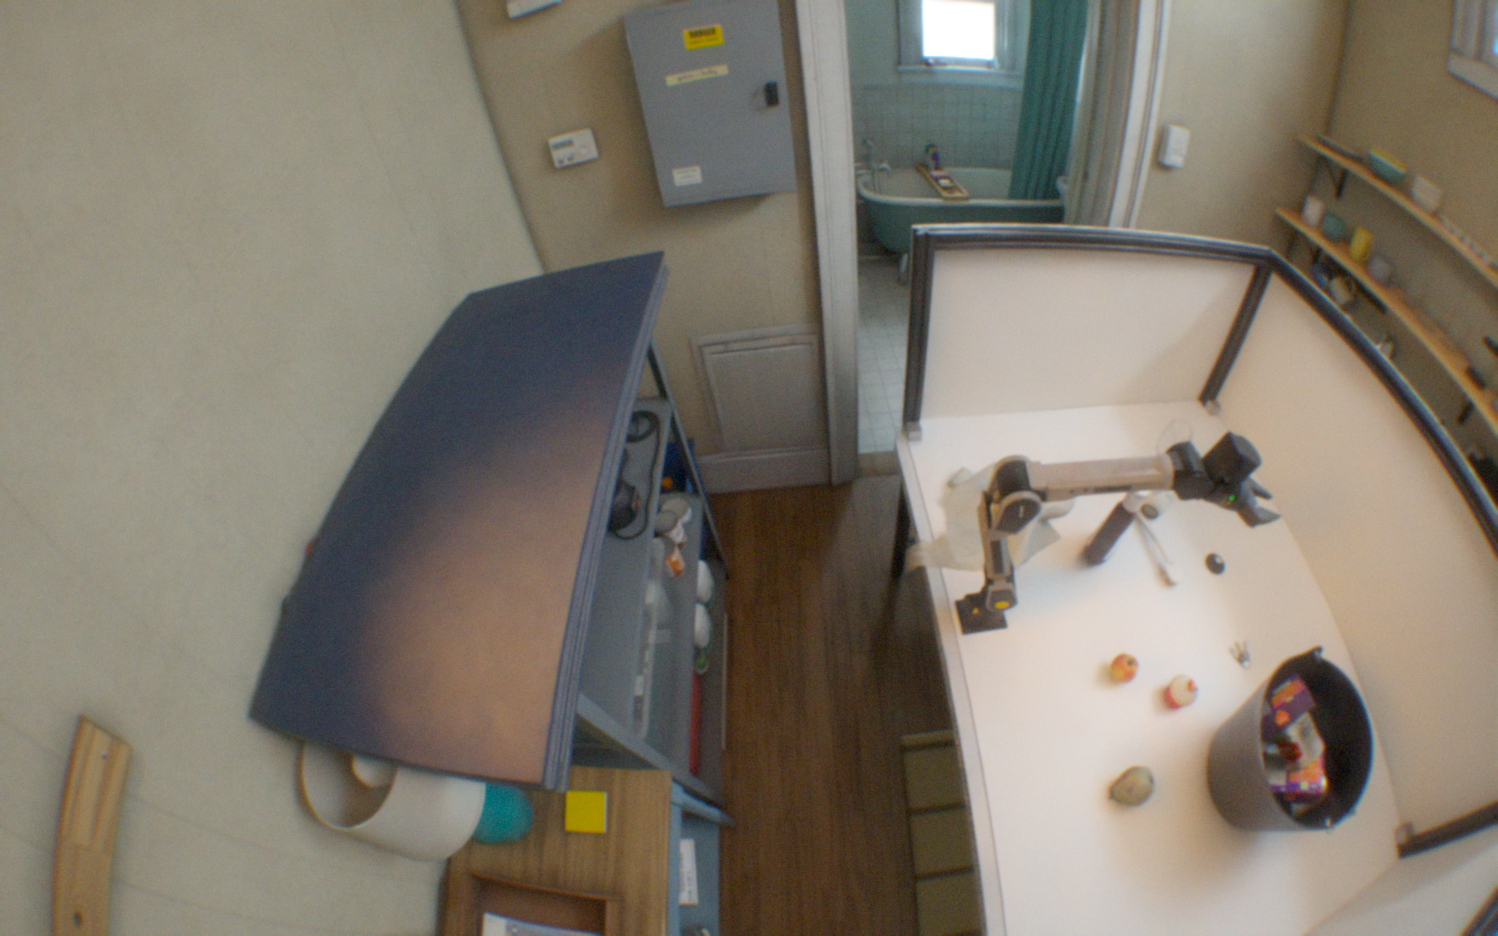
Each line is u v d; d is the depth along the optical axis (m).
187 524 0.396
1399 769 0.508
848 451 2.154
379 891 0.560
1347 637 0.776
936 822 1.371
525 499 0.606
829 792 1.487
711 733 1.561
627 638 0.942
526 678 0.454
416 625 0.500
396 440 0.726
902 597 1.911
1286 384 0.991
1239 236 1.340
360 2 0.549
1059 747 0.833
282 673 0.461
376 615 0.512
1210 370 1.276
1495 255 0.399
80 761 0.150
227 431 0.472
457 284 1.062
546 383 0.759
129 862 0.166
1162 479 0.643
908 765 1.505
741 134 1.166
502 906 0.685
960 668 0.974
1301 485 0.968
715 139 1.173
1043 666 0.944
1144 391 1.347
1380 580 0.682
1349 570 0.789
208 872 0.275
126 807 0.198
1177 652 0.899
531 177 1.279
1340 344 0.771
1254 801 0.544
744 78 1.054
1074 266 1.059
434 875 0.706
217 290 0.433
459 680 0.455
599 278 0.974
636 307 0.872
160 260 0.324
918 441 1.374
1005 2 2.351
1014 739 0.861
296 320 0.597
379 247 0.784
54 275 0.163
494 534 0.575
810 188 1.366
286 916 0.361
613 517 1.074
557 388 0.746
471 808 0.580
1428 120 0.466
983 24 2.524
